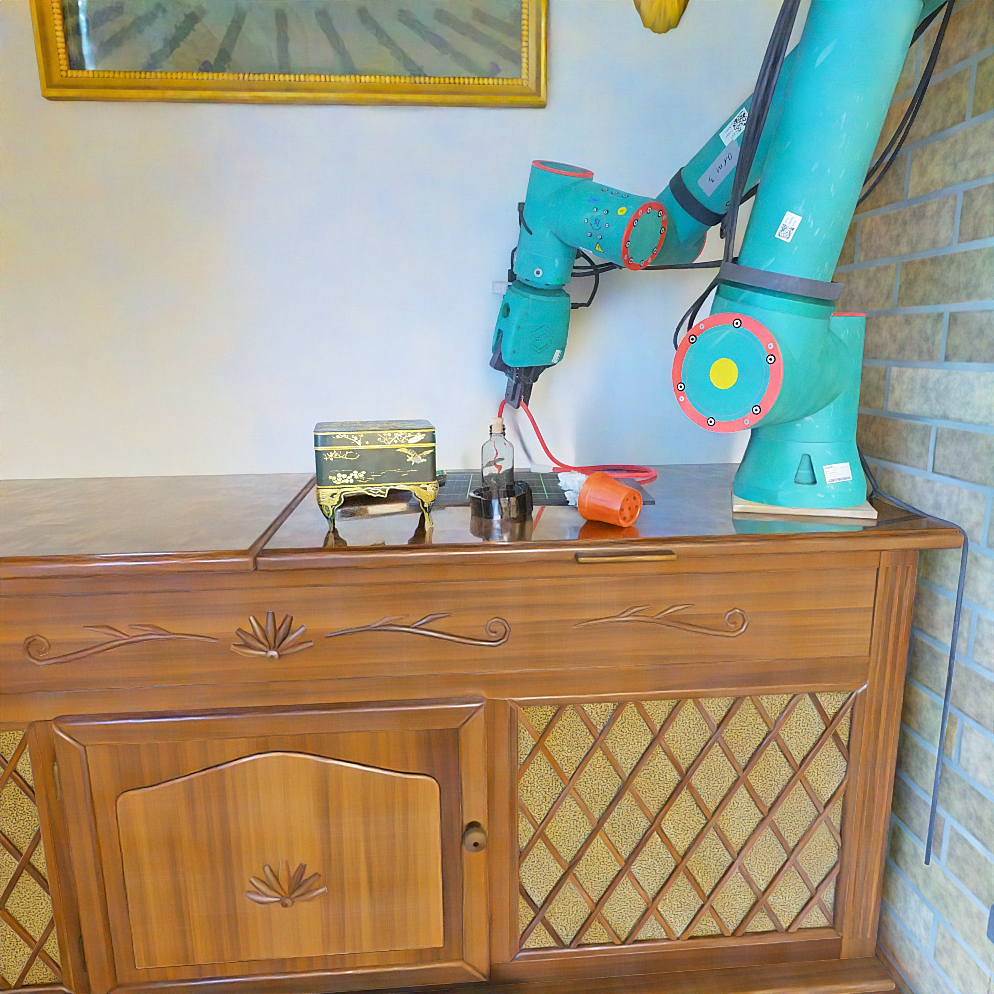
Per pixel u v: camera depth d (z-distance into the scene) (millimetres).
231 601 787
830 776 896
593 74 1116
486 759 827
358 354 1170
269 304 1144
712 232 1177
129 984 847
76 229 1101
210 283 1131
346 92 1071
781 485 855
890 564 836
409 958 873
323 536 776
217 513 887
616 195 887
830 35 646
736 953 926
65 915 841
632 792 871
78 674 789
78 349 1135
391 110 1103
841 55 644
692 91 1132
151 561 719
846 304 1126
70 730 776
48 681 788
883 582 840
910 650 994
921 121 944
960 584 833
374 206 1128
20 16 1041
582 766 858
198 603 784
